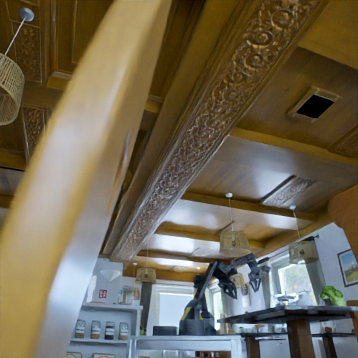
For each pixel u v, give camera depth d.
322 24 1.985
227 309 7.202
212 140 3.089
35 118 3.114
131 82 0.144
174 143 3.136
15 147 3.904
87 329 3.443
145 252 7.064
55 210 0.103
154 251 7.114
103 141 0.117
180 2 2.239
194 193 4.497
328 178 3.774
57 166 0.107
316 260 4.375
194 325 1.377
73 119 0.115
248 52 2.168
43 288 0.096
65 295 0.141
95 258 0.334
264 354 5.674
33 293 0.095
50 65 2.711
